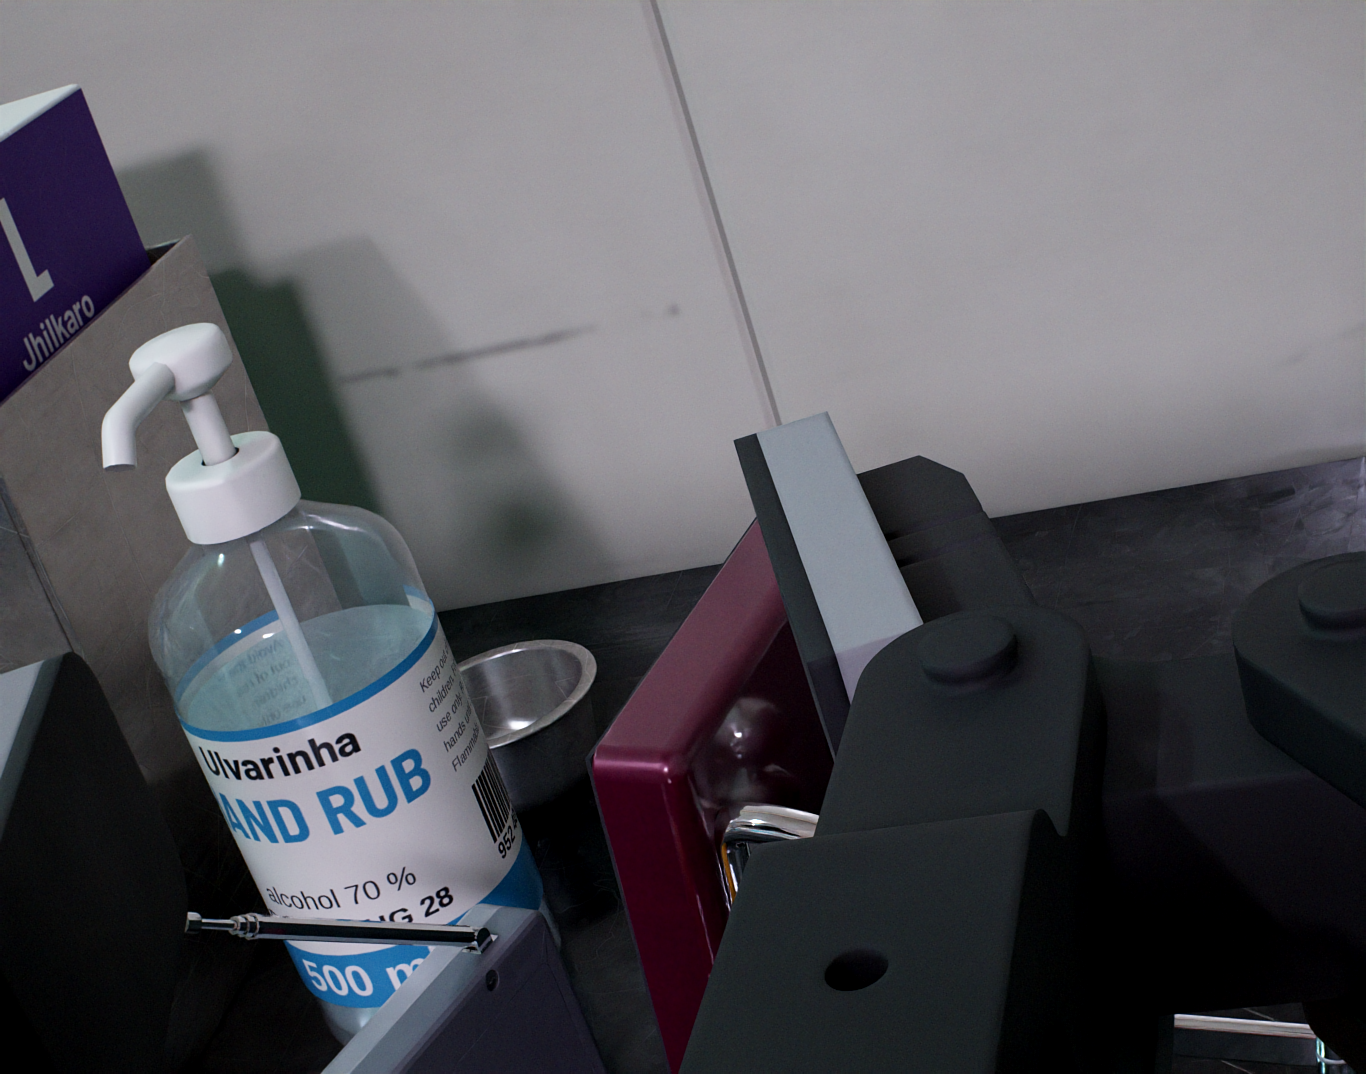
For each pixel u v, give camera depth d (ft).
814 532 0.425
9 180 1.913
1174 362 2.376
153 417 2.027
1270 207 2.271
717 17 2.246
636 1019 1.827
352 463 2.581
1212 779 0.341
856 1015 0.259
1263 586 0.356
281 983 2.013
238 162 2.400
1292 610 0.347
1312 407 2.380
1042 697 0.343
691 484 2.535
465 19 2.282
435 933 1.554
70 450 1.882
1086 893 0.318
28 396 1.829
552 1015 1.652
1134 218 2.298
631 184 2.355
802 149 2.309
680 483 2.536
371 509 2.611
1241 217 2.281
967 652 0.352
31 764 0.430
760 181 2.333
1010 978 0.259
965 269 2.354
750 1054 0.257
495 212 2.392
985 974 0.259
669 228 2.375
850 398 2.451
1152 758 0.350
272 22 2.310
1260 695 0.339
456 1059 1.555
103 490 1.925
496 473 2.562
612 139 2.331
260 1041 1.937
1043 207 2.306
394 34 2.300
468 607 2.639
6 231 1.899
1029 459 2.460
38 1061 0.390
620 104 2.309
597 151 2.340
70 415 1.889
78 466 1.891
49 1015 0.398
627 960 1.906
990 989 0.256
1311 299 2.317
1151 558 2.303
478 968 1.585
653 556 2.591
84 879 0.441
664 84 2.291
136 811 0.489
